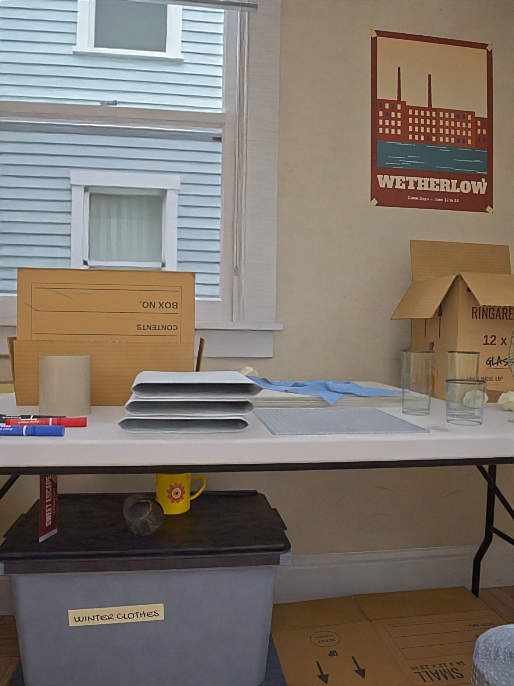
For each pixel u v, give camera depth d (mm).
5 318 1559
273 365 1747
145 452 878
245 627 1093
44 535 1087
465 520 1869
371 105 1764
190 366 1250
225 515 1266
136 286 1244
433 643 1421
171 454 885
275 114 1699
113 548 1035
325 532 1794
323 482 1787
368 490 1811
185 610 1070
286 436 932
